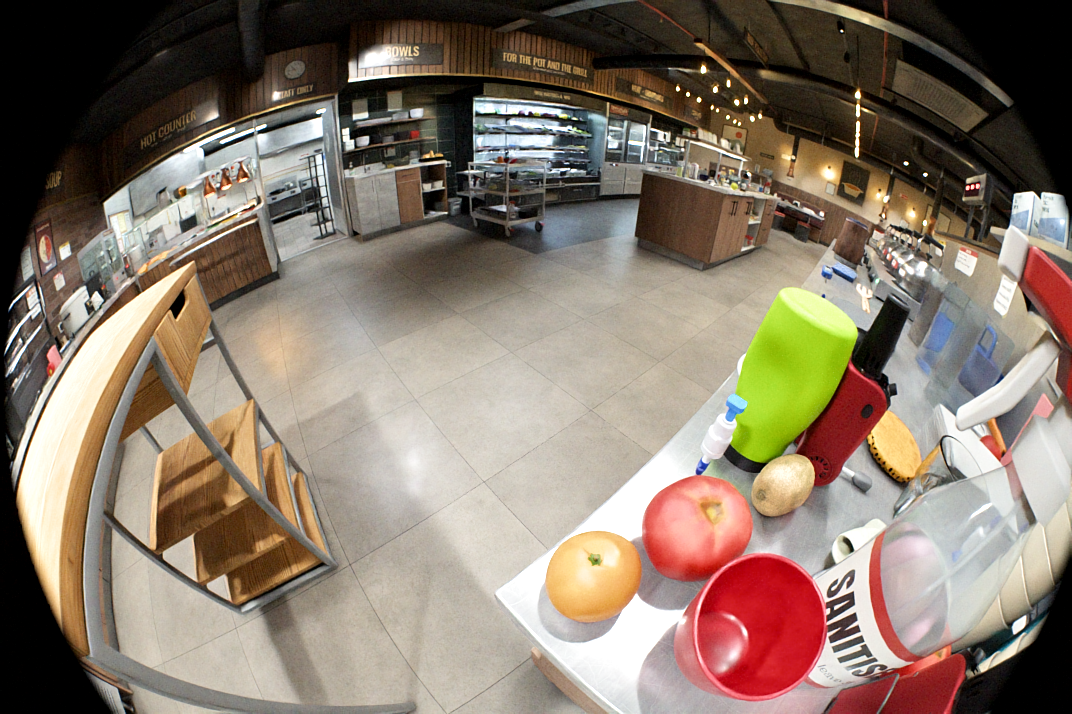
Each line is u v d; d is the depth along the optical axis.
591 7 1.969
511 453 1.351
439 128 3.857
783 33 1.359
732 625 0.140
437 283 2.586
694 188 2.738
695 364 1.873
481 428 1.445
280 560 0.817
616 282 2.701
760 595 0.131
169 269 1.766
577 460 1.338
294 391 1.554
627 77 4.494
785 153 5.871
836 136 4.412
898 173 3.349
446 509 1.138
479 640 0.797
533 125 4.601
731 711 0.105
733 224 3.024
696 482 0.167
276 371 1.680
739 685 0.099
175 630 0.448
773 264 3.795
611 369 1.797
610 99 4.806
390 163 3.571
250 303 2.476
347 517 1.060
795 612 0.109
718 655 0.129
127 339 0.224
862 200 4.896
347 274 2.828
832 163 5.041
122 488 0.766
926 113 1.009
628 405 1.591
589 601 0.130
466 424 1.458
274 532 0.726
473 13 2.167
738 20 1.558
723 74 3.572
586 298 2.434
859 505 0.200
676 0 1.539
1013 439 0.182
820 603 0.097
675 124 7.070
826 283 0.658
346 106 2.771
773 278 3.309
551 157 5.242
